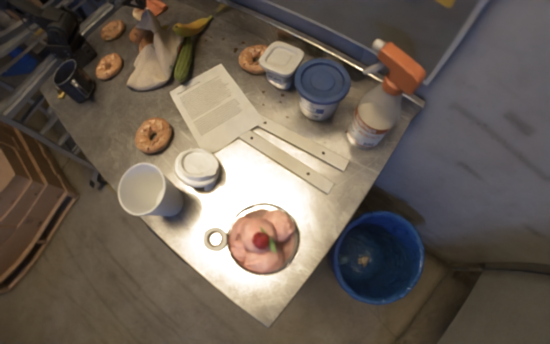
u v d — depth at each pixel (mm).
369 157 525
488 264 840
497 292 732
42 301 1181
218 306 1202
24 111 1710
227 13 638
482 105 396
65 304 1179
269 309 432
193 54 639
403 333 1096
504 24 261
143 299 1212
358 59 529
